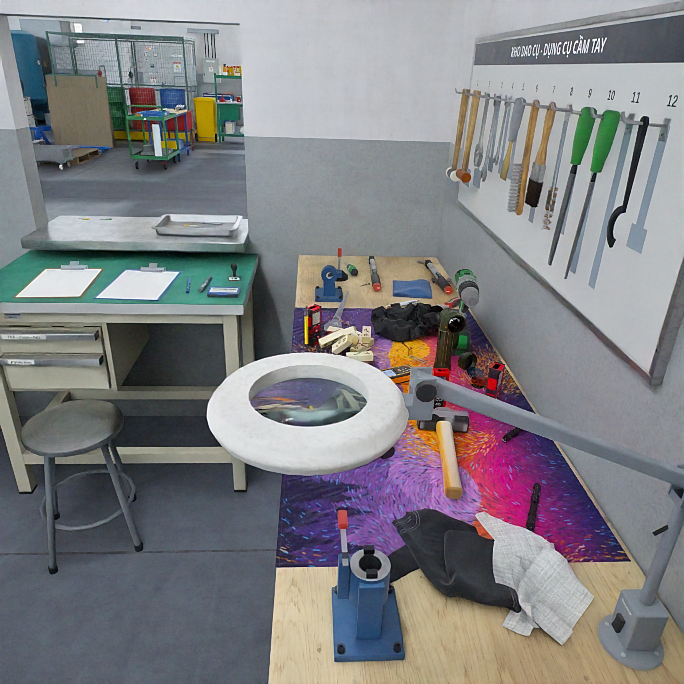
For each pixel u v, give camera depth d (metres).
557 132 1.289
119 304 1.946
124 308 1.953
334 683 0.767
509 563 0.960
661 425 0.928
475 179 1.928
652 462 0.682
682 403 0.876
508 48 1.613
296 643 0.818
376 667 0.789
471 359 1.592
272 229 2.474
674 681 0.786
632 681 0.783
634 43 0.982
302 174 2.378
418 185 2.424
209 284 2.137
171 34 15.520
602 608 0.890
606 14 1.072
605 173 1.077
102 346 2.047
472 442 1.277
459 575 0.901
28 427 1.888
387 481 1.146
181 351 2.710
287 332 2.695
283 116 2.275
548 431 0.651
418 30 2.166
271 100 2.247
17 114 2.258
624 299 1.009
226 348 2.074
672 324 0.880
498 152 1.558
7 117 2.224
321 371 0.684
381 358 1.634
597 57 1.109
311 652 0.806
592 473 1.153
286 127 2.294
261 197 2.411
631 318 0.987
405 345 1.707
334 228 2.486
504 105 1.645
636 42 0.976
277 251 2.518
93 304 1.941
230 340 2.061
